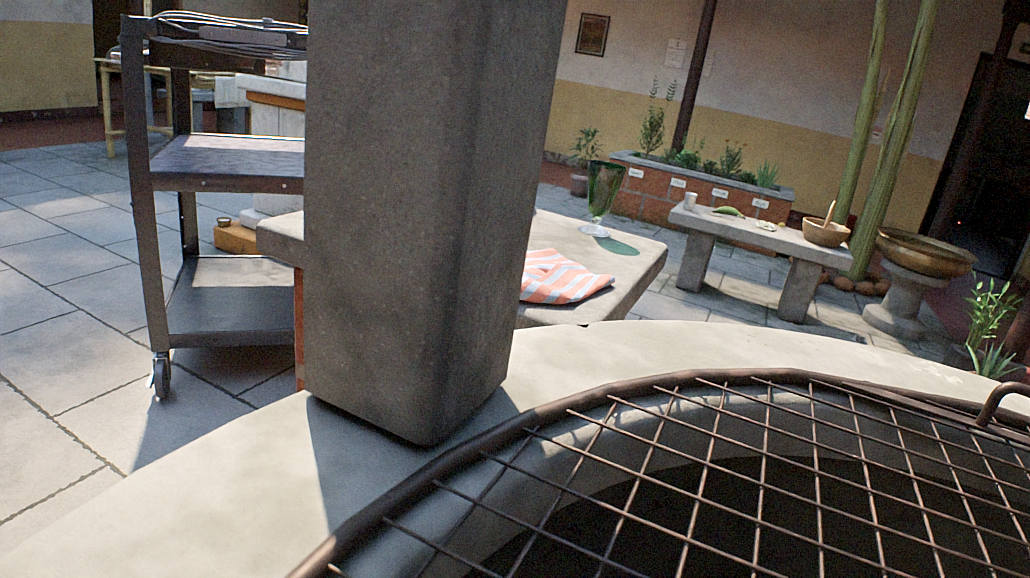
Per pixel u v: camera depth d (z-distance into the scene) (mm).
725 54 5653
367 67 280
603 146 6519
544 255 764
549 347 525
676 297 3031
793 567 614
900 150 3494
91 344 1725
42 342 1679
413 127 279
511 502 367
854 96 5258
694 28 5699
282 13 7328
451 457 336
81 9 5012
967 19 4613
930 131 5052
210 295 1782
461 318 329
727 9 5504
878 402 499
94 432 1363
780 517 582
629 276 754
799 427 522
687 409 472
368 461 343
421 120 276
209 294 1788
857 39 5085
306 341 364
